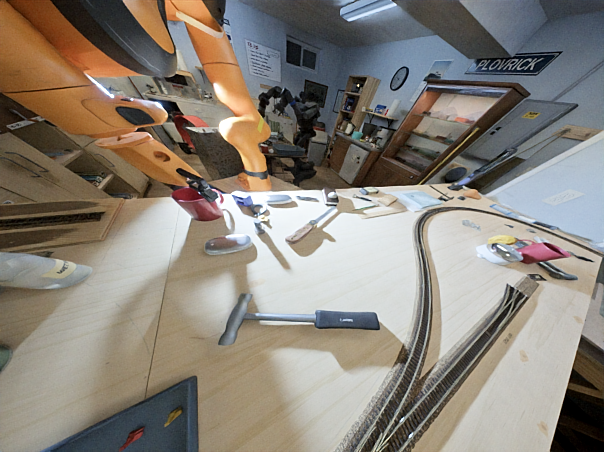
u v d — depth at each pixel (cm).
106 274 25.9
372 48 230.0
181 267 29.2
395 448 17.6
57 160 97.8
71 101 15.8
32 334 19.3
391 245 46.2
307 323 26.1
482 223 71.0
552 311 38.6
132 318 22.3
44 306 21.4
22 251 25.8
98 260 27.3
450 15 99.8
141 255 29.4
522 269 49.7
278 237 39.8
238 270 30.9
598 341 50.8
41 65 13.9
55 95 15.1
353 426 18.6
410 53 190.4
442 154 165.7
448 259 46.3
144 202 40.1
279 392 19.6
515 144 136.0
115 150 22.2
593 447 83.2
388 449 17.6
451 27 111.0
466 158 173.4
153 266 28.3
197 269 29.5
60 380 17.1
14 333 19.1
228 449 15.9
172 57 18.3
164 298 24.9
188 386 17.4
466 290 38.4
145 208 38.6
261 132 56.7
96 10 13.3
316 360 22.7
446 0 89.0
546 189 83.9
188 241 33.7
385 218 57.5
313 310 27.9
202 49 36.7
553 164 79.8
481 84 126.8
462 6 90.4
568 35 107.2
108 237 30.9
